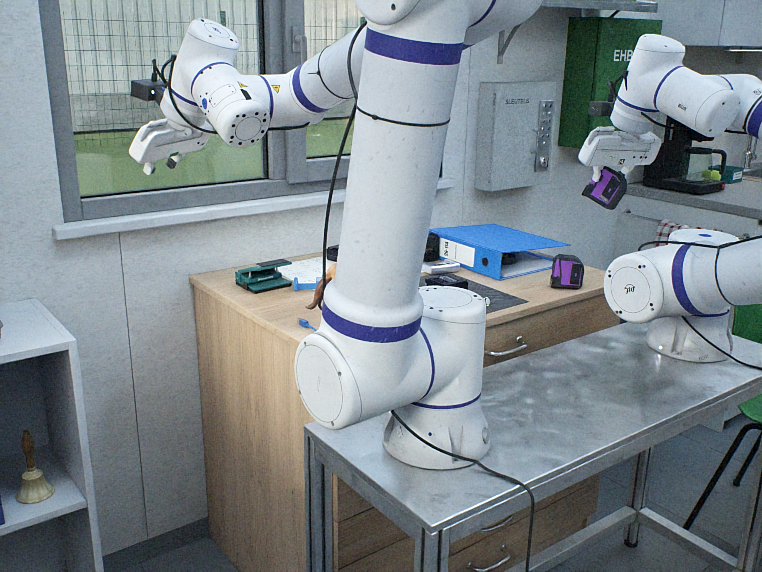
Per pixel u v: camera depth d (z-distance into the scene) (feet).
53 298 6.063
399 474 4.227
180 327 6.819
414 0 2.928
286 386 5.639
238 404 6.419
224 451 6.864
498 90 8.097
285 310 5.864
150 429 6.897
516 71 8.573
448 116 3.346
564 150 9.434
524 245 6.962
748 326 7.430
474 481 4.170
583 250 10.203
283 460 5.903
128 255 6.351
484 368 5.626
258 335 5.871
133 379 6.668
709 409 5.246
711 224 9.388
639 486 7.280
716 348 5.736
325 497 4.856
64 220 6.008
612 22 8.613
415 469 4.279
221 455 6.940
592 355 5.892
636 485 7.337
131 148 4.872
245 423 6.371
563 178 9.561
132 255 6.373
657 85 5.119
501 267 6.950
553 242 7.196
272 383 5.821
